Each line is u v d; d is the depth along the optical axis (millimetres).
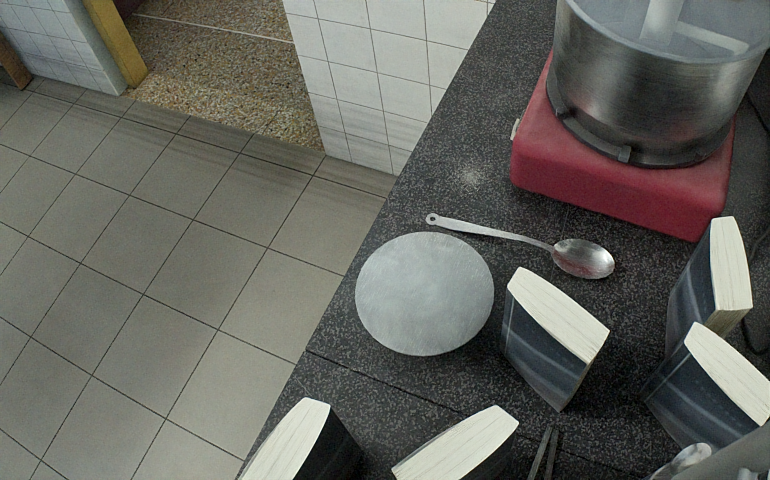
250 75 2292
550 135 753
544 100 787
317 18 1493
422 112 1633
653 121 646
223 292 1787
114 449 1551
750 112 894
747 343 692
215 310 1757
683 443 631
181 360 1680
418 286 715
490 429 513
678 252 776
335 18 1467
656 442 649
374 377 732
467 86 976
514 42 1025
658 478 606
